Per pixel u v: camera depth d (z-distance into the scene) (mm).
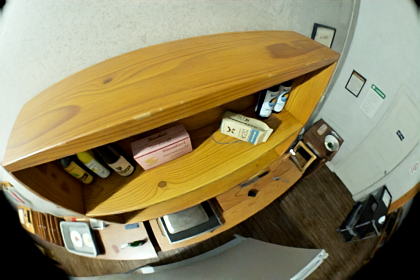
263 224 1414
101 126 136
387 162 730
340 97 1580
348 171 1507
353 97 1358
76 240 412
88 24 216
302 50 328
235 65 239
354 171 1378
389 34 526
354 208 1005
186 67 234
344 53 1160
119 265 668
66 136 118
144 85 197
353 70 1253
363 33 922
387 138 802
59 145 108
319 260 114
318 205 1441
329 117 1845
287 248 298
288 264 179
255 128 510
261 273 201
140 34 303
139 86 195
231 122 534
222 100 202
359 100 1265
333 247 683
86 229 605
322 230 1060
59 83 223
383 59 748
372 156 1053
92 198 327
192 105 181
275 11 433
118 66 252
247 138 546
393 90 678
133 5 250
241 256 465
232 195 1097
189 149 511
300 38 435
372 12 642
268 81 228
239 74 217
